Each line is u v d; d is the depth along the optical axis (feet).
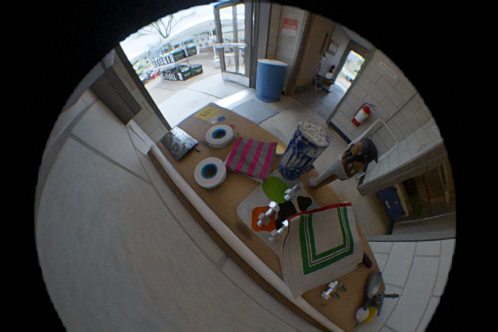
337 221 0.902
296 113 4.696
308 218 0.881
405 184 1.877
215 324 0.224
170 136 1.041
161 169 0.996
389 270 0.986
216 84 5.214
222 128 0.973
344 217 0.911
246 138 1.013
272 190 0.953
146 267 0.203
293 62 2.389
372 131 2.622
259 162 0.964
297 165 0.739
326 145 0.504
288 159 0.758
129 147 0.575
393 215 3.161
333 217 0.906
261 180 0.943
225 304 0.341
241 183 0.969
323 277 0.843
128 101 0.519
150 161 0.975
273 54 2.339
